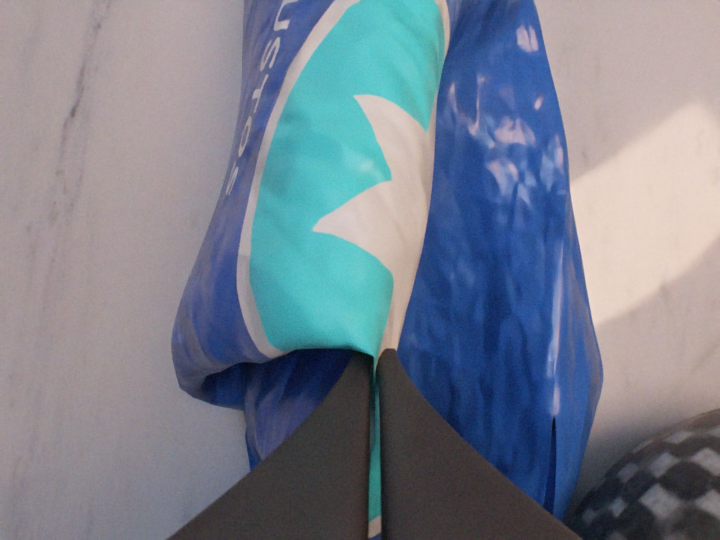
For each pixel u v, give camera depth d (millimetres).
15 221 330
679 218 297
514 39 259
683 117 304
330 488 73
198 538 64
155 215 323
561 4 318
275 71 164
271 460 79
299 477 75
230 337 144
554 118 250
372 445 112
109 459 307
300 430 87
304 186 127
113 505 303
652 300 293
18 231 329
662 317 292
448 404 277
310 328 111
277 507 69
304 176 129
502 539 64
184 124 328
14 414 315
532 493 224
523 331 243
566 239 241
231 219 159
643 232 298
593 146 306
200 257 188
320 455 80
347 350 164
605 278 297
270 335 121
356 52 141
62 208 328
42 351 318
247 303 132
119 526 302
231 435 303
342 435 85
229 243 153
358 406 94
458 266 272
